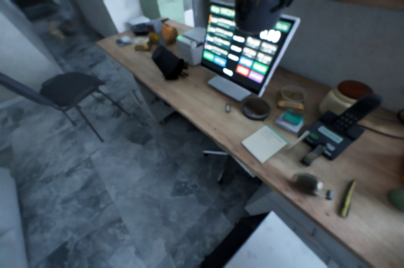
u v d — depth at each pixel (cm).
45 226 106.6
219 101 65.7
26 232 105.1
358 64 55.8
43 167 134.9
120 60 92.9
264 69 50.3
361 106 40.3
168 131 150.3
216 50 60.8
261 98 65.1
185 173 123.3
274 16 28.5
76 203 114.6
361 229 36.2
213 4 54.2
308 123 55.7
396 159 45.7
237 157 50.1
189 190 115.1
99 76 218.1
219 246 77.9
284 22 41.6
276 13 28.2
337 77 62.9
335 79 63.9
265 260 38.0
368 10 46.6
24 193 121.8
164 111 143.9
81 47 281.1
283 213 55.3
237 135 54.5
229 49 56.7
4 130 165.4
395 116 55.1
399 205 37.3
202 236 97.4
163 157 133.3
